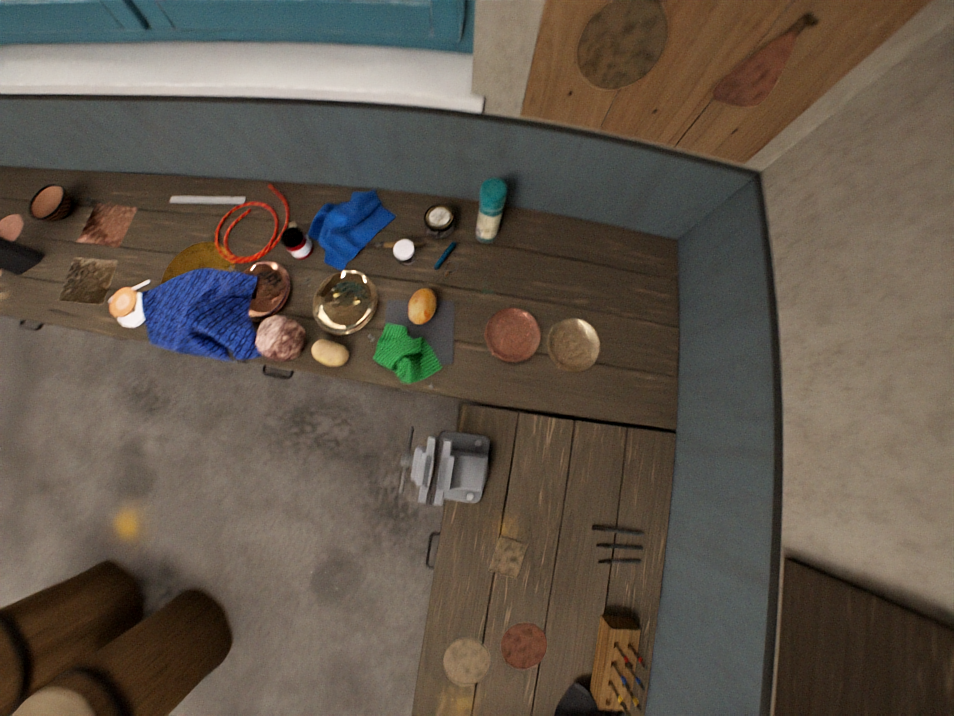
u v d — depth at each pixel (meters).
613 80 0.482
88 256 0.871
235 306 0.817
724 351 0.672
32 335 1.667
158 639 1.102
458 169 0.802
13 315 0.830
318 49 0.605
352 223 0.864
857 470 0.380
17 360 1.634
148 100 0.650
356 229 0.882
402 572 1.468
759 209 0.609
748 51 0.397
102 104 0.667
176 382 1.627
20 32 0.577
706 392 0.712
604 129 0.586
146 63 0.602
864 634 0.320
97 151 0.843
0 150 0.867
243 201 0.907
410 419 1.614
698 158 0.619
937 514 0.294
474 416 0.796
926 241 0.335
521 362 0.823
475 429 0.790
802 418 0.471
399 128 0.690
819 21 0.343
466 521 0.747
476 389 0.809
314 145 0.768
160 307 0.838
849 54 0.366
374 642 1.397
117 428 1.570
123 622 1.294
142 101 0.654
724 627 0.528
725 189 0.681
